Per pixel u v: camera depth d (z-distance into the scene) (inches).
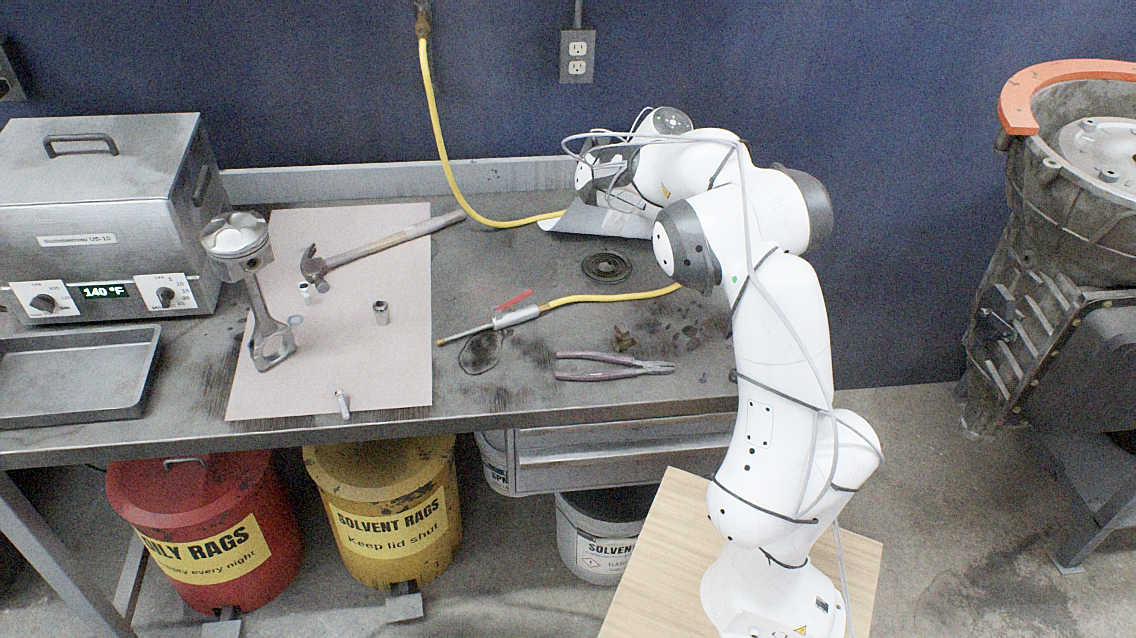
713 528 52.65
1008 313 58.64
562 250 64.52
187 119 56.60
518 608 79.68
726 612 46.32
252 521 71.05
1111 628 80.35
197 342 55.92
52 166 51.96
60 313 55.33
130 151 53.50
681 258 36.02
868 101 71.75
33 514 57.20
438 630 77.80
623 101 68.56
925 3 65.74
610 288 61.43
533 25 62.78
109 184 50.77
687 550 51.43
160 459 69.86
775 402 36.00
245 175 65.45
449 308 59.24
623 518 70.79
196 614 78.12
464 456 92.59
